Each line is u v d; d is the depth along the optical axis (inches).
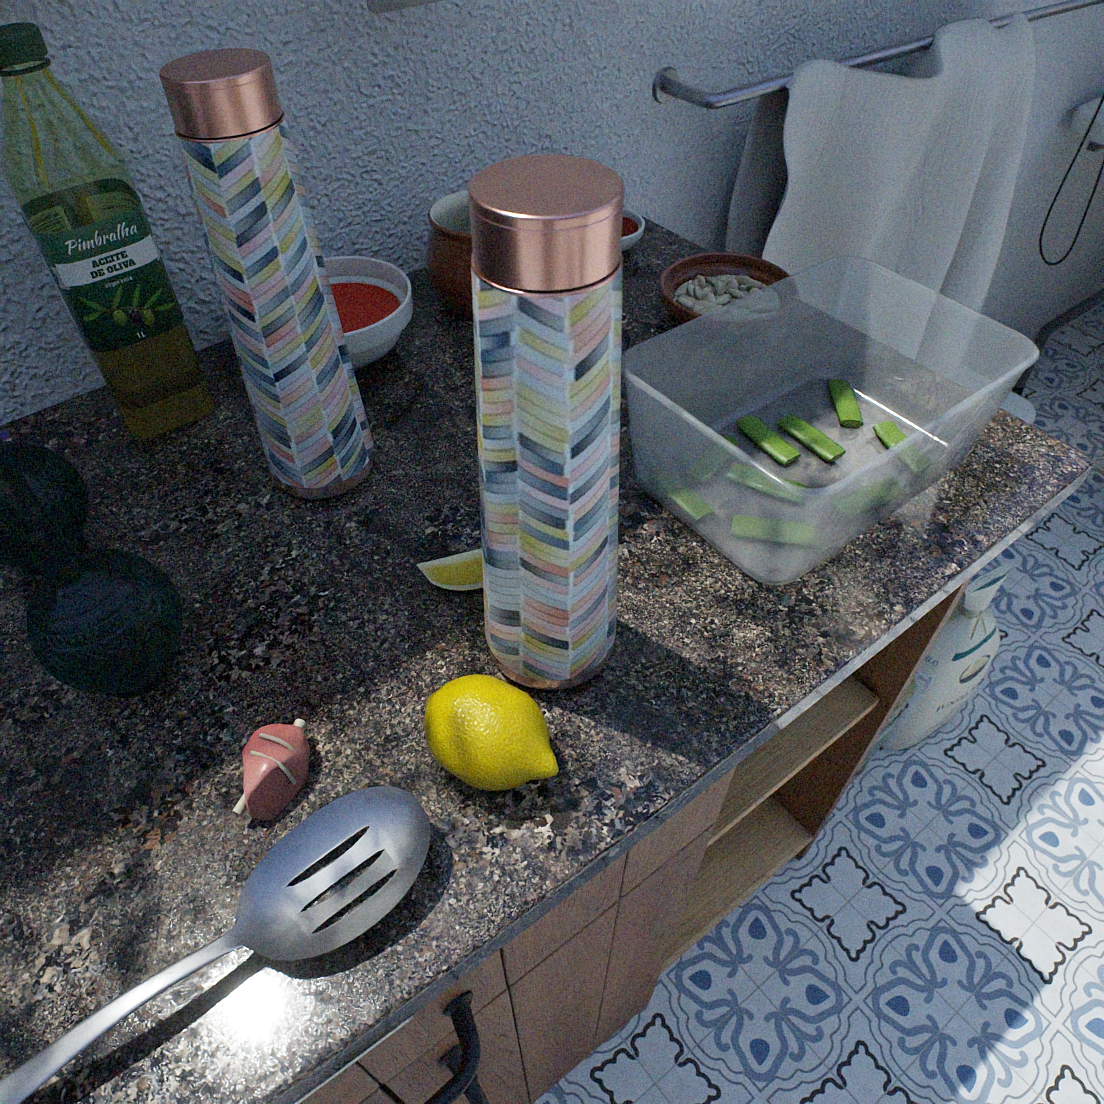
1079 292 85.89
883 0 39.97
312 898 15.60
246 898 15.14
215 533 22.69
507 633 17.59
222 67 15.86
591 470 14.18
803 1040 42.39
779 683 18.94
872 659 35.16
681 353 28.39
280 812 16.95
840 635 19.86
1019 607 62.32
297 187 17.82
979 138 42.91
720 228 43.07
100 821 16.83
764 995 43.99
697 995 44.07
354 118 27.65
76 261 21.03
